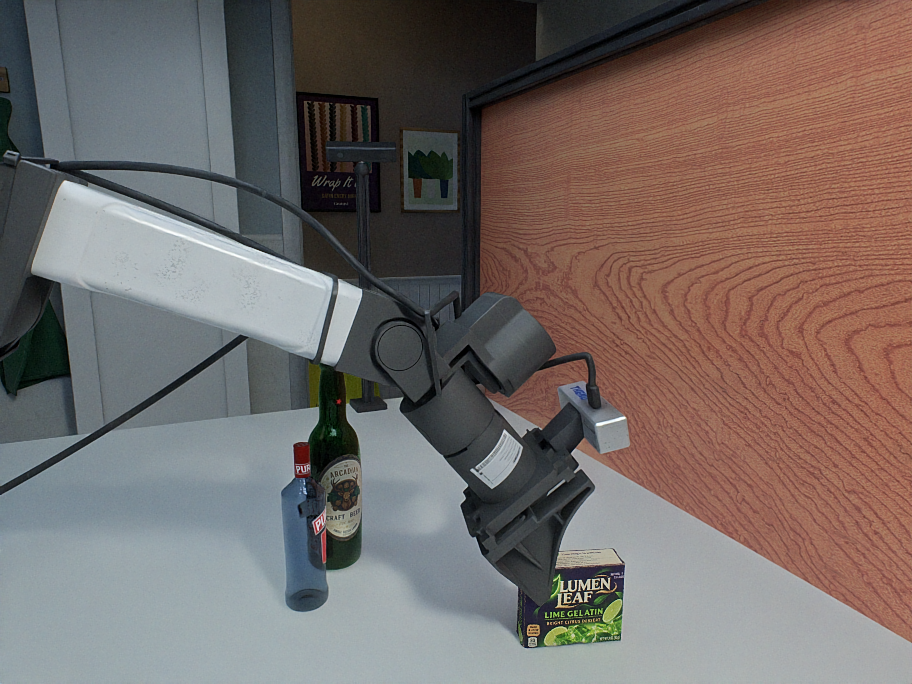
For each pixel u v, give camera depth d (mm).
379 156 1127
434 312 427
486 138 1209
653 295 808
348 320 416
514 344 470
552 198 1010
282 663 518
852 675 508
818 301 601
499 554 479
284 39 1867
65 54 1476
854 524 585
